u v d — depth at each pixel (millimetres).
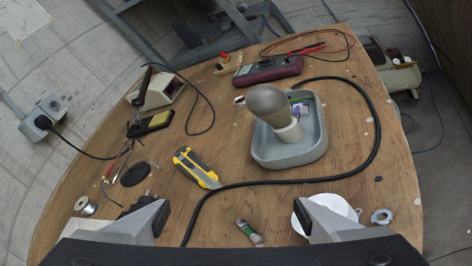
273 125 460
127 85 1022
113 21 958
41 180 658
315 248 74
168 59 1271
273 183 432
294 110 501
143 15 1191
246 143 543
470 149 1080
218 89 782
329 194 326
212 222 433
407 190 316
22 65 640
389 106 438
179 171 574
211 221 435
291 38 850
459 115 1272
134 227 109
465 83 1087
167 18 1353
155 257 71
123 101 909
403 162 350
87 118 843
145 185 592
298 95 557
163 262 68
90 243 76
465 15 688
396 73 1435
